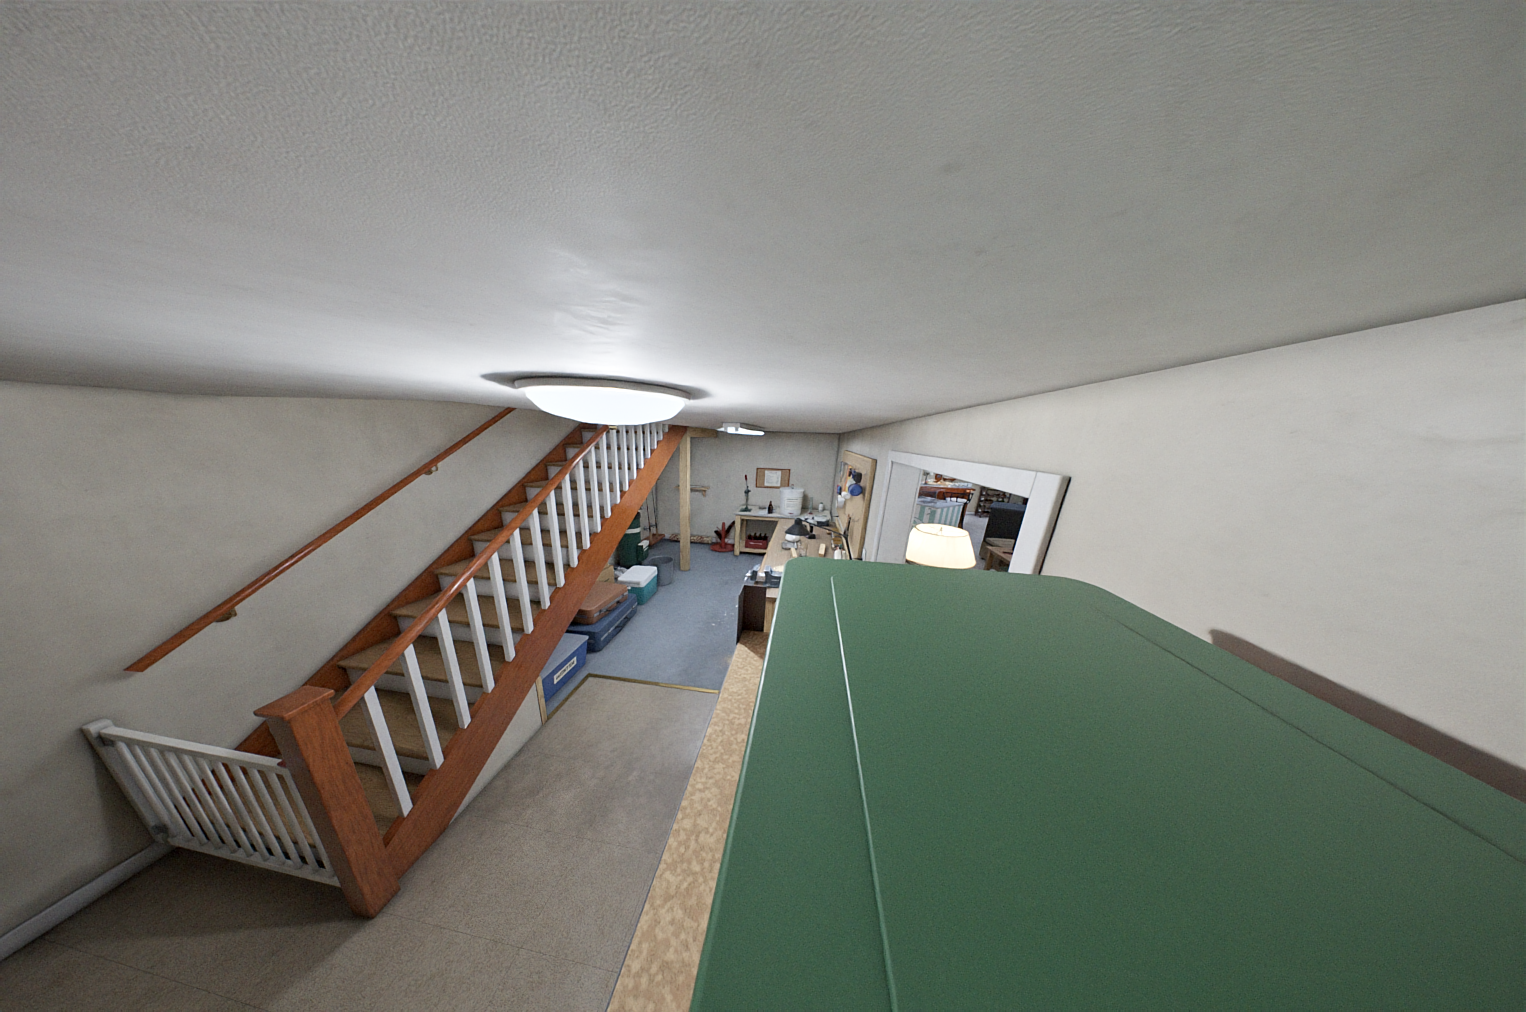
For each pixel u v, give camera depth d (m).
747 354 0.374
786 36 0.077
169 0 0.074
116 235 0.170
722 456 4.862
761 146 0.106
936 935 0.095
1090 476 0.465
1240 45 0.076
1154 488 0.378
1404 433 0.222
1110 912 0.101
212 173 0.125
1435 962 0.093
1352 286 0.181
